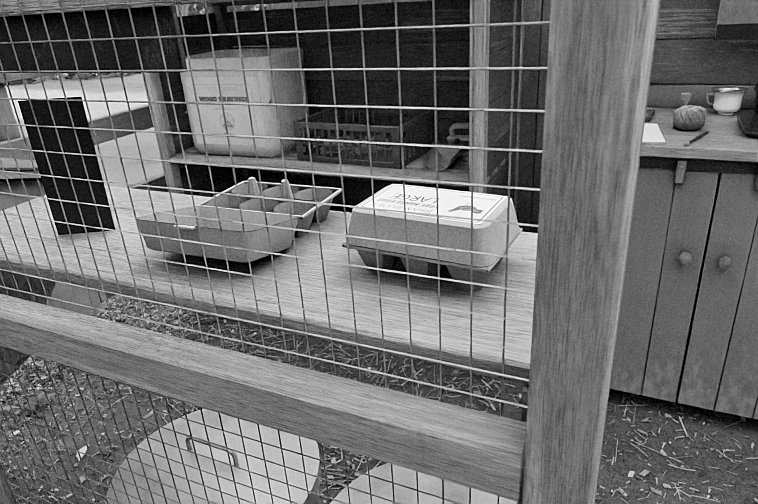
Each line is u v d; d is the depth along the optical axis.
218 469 1.030
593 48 0.278
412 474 1.013
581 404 0.361
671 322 1.663
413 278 0.572
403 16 2.122
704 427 1.750
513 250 0.623
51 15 0.500
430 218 0.531
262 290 0.575
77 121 0.696
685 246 1.562
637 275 1.650
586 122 0.293
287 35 2.356
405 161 1.933
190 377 0.534
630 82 0.277
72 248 0.707
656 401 1.869
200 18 2.350
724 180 1.457
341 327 0.505
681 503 1.509
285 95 2.136
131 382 0.580
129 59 0.483
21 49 0.533
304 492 1.011
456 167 1.891
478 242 0.510
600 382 0.349
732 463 1.617
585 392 0.356
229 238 0.579
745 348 1.603
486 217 0.524
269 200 0.732
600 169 0.299
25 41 0.506
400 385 2.026
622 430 1.760
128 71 0.470
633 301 1.686
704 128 1.601
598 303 0.329
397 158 1.901
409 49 2.161
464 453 0.426
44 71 0.510
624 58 0.274
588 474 0.381
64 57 0.514
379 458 0.468
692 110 1.558
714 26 1.744
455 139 2.044
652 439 1.720
